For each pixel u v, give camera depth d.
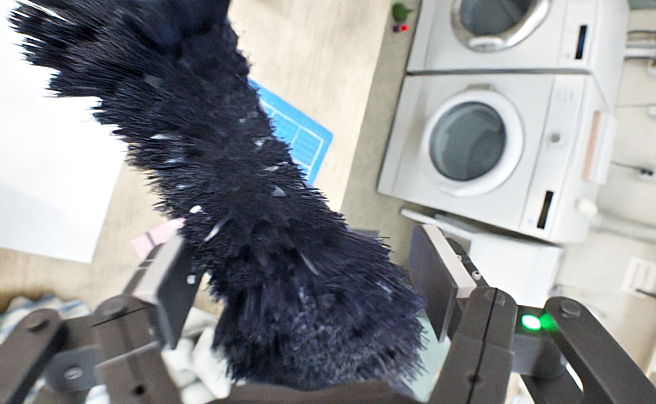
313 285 0.103
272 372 0.102
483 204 1.506
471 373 0.057
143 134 0.112
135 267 0.410
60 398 0.071
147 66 0.102
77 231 0.359
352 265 0.107
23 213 0.319
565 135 1.273
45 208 0.333
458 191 1.510
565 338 0.070
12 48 0.282
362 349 0.108
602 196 1.808
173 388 0.053
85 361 0.071
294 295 0.108
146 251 0.413
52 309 0.074
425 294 0.110
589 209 1.337
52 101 0.318
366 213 1.993
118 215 0.386
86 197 0.359
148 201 0.406
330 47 0.527
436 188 1.697
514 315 0.077
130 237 0.400
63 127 0.330
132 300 0.079
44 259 0.341
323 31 0.513
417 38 1.899
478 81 1.592
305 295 0.103
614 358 0.063
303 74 0.508
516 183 1.407
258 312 0.104
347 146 0.595
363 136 1.846
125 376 0.054
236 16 0.424
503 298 0.080
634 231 1.573
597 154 1.323
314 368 0.105
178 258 0.099
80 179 0.351
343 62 0.550
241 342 0.099
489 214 1.479
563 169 1.266
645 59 1.591
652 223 1.596
